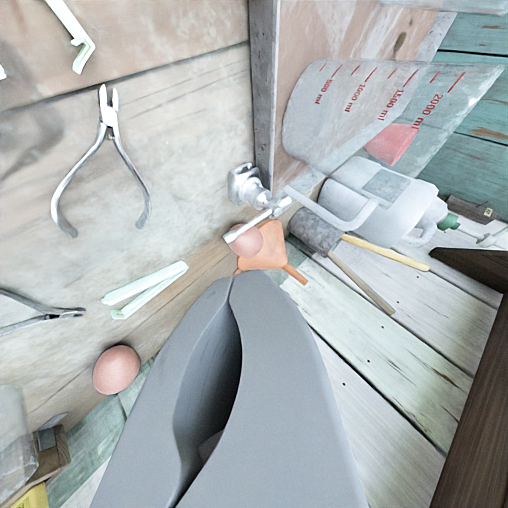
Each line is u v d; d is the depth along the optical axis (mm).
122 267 215
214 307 87
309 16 191
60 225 142
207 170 219
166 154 176
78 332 227
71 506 308
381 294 469
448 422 333
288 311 69
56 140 121
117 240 192
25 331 181
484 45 415
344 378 379
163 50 132
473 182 556
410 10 311
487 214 550
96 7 103
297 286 496
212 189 243
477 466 267
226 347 87
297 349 56
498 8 380
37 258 153
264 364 55
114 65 120
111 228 180
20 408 234
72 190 143
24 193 126
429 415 340
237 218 323
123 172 160
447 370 375
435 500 279
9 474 241
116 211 174
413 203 426
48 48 100
